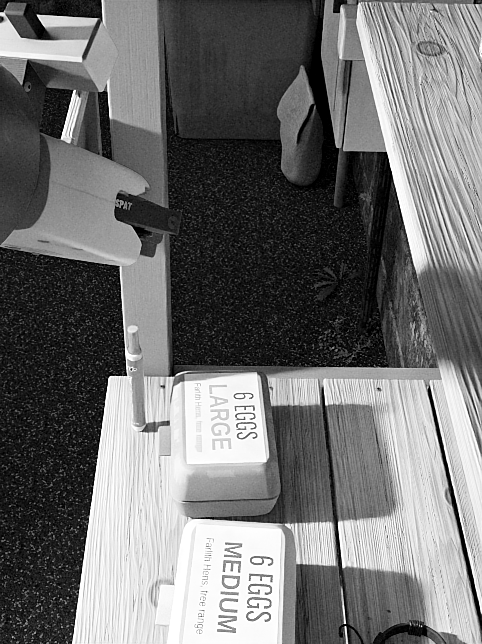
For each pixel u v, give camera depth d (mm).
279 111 3039
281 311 2591
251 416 982
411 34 798
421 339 2023
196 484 932
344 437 1061
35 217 441
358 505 989
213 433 963
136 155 946
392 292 2369
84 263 2731
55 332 2504
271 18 2980
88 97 976
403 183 628
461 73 746
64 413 2285
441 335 515
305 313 2587
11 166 400
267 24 2994
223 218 2918
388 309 2419
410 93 718
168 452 986
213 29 3003
